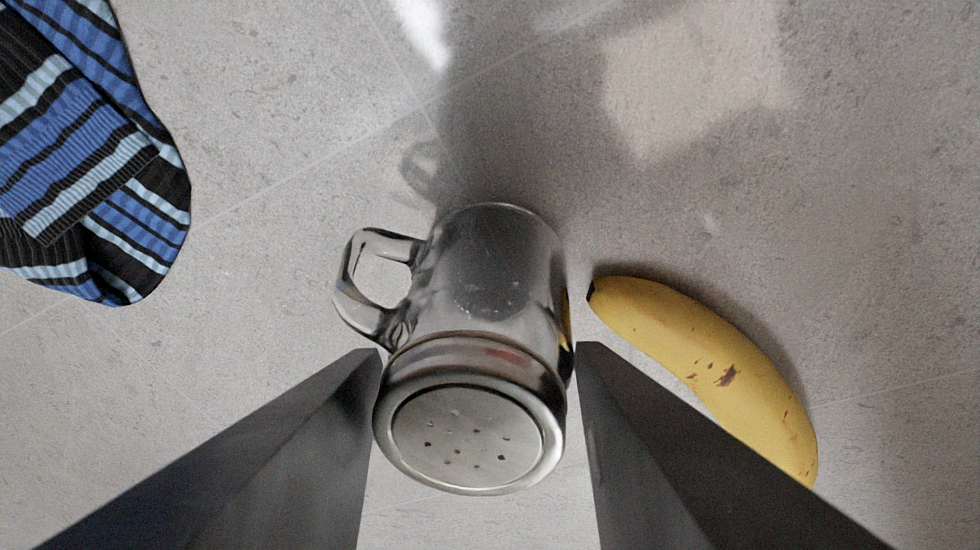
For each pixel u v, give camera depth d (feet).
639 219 0.605
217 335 0.784
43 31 0.540
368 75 0.545
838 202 0.569
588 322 0.697
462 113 0.557
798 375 0.711
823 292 0.634
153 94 0.581
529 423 0.392
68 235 0.661
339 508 0.354
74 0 0.521
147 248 0.685
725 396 0.634
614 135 0.554
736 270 0.630
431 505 0.978
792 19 0.477
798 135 0.534
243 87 0.566
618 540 0.319
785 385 0.641
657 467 0.231
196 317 0.767
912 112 0.511
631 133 0.551
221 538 0.207
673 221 0.602
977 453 0.758
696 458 0.235
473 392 0.380
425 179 0.605
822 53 0.490
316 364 0.797
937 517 0.847
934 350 0.665
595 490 0.395
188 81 0.569
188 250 0.699
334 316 0.738
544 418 0.389
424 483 0.451
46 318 0.802
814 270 0.619
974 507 0.824
